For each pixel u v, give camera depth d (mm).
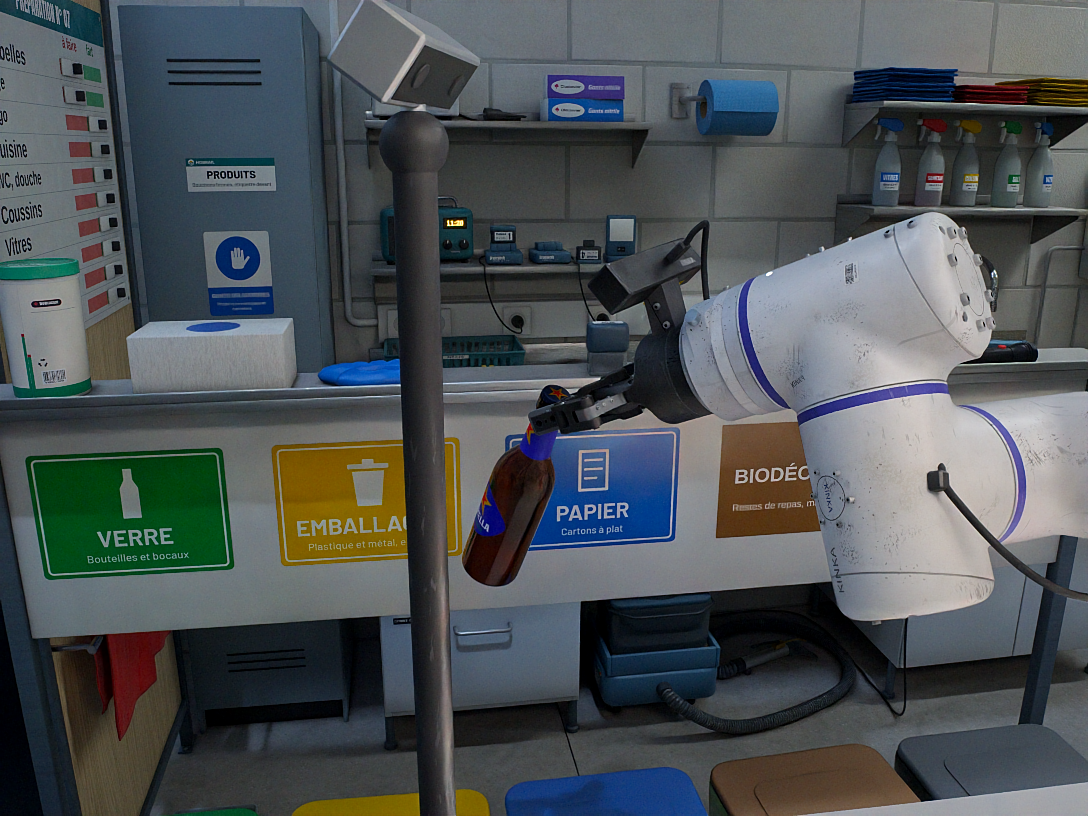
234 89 2044
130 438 1264
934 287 542
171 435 1272
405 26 306
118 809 1824
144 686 1745
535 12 2546
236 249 2139
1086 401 598
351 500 1341
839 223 2829
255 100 2058
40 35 1553
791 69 2707
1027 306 3051
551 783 1449
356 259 2652
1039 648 1633
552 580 1430
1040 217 2929
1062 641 2660
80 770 1628
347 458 1322
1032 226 2970
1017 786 1428
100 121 1846
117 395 1159
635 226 2603
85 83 1786
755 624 3040
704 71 2667
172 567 1324
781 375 618
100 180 1852
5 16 1407
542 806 1397
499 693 2391
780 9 2653
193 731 2497
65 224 1657
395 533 1366
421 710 423
